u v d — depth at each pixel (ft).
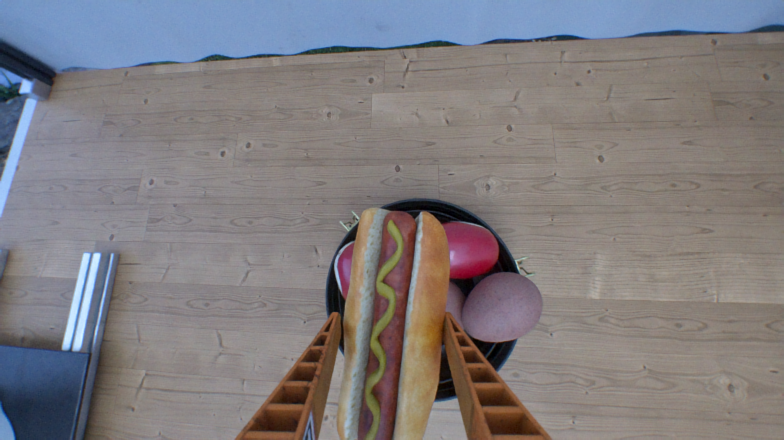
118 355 1.304
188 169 1.471
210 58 5.394
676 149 1.222
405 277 0.538
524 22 1.322
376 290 0.558
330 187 1.362
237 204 1.398
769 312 1.057
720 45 1.298
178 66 1.624
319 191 1.364
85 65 1.683
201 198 1.427
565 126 1.298
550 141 1.291
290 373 0.430
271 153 1.437
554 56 1.378
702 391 1.029
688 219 1.158
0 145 5.375
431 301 0.527
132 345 1.306
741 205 1.146
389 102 1.423
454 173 1.310
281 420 0.376
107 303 1.349
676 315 1.091
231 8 1.293
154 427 1.218
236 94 1.537
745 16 1.223
